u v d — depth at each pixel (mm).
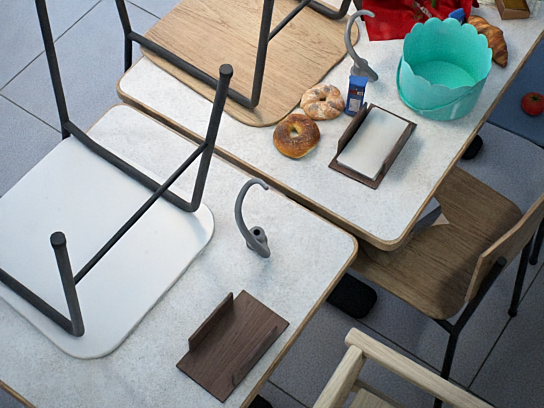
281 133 2077
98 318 1834
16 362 1794
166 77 2215
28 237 1946
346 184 2027
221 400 1736
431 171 2044
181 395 1750
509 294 2686
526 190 2897
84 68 3222
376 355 1818
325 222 1970
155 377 1772
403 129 2093
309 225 1966
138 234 1946
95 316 1836
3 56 3260
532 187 2903
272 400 2510
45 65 3233
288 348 1815
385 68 2222
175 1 3408
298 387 2530
